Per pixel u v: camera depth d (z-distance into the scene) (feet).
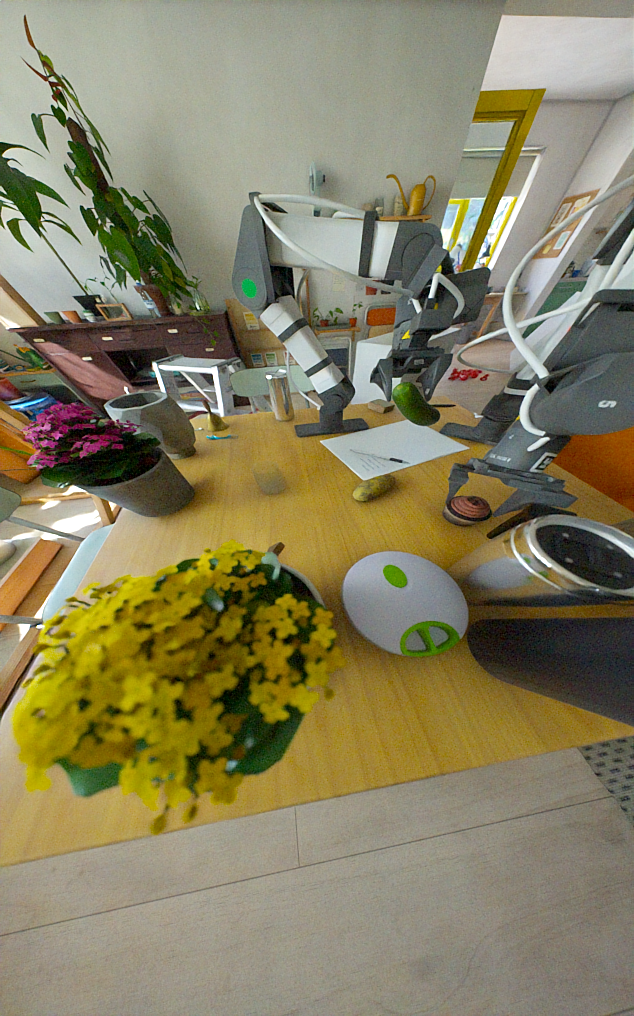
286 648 0.334
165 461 1.170
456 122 4.268
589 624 0.485
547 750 0.644
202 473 1.642
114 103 3.705
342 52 3.606
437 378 1.139
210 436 2.030
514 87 7.059
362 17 3.414
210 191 4.556
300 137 4.184
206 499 1.443
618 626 0.433
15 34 3.212
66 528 4.168
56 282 5.351
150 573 1.088
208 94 3.744
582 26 5.340
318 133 4.174
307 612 0.414
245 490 1.490
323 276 5.908
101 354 5.886
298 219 0.965
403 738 0.671
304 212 4.950
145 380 6.657
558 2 3.567
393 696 0.738
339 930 1.516
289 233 1.001
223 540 1.210
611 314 0.611
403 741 0.667
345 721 0.701
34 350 6.178
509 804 1.844
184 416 1.544
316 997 1.378
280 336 1.391
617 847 1.690
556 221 10.003
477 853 1.695
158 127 3.924
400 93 3.956
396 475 1.539
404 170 4.655
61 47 3.318
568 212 9.578
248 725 0.370
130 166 4.203
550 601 0.547
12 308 4.836
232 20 3.318
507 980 1.390
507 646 0.646
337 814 1.842
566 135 8.346
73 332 5.414
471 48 3.713
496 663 0.690
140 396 1.519
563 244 9.939
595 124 8.228
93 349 5.767
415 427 1.998
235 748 0.316
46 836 0.575
